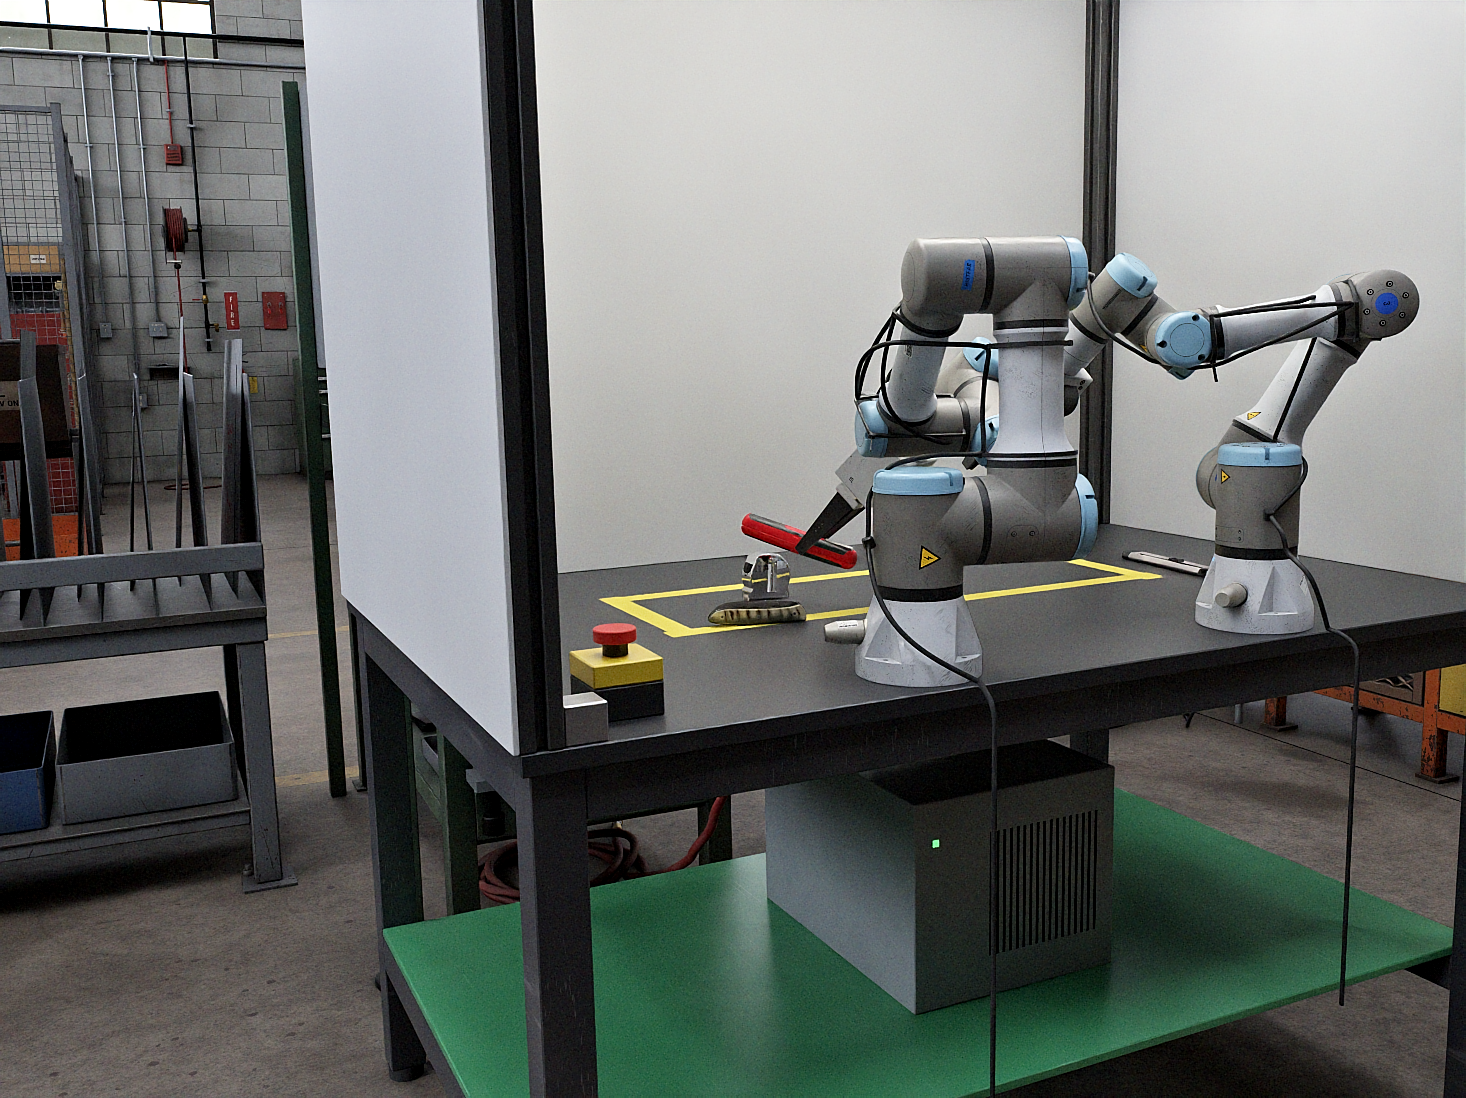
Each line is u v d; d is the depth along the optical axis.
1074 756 1.769
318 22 1.675
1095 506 1.354
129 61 10.604
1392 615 1.606
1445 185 1.770
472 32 1.062
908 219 2.205
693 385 2.082
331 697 3.176
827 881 1.817
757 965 1.782
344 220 1.630
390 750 1.893
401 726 1.895
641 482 2.066
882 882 1.684
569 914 1.189
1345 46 1.889
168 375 11.006
